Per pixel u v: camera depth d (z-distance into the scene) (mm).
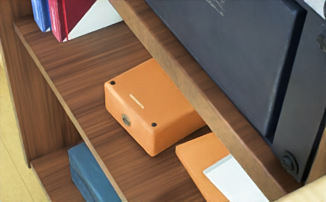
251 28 272
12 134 1105
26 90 873
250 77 289
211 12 299
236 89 305
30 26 769
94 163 894
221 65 309
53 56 736
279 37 256
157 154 645
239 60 292
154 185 619
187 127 643
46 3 734
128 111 628
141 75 656
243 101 303
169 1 336
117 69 725
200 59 328
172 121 617
